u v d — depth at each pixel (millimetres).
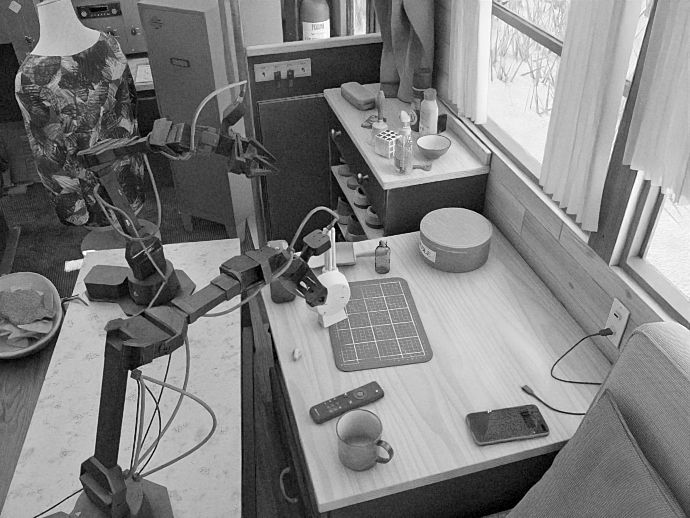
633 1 1049
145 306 1703
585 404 1281
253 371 2170
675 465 911
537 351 1401
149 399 1456
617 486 912
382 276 1622
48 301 2347
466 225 1652
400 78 2064
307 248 1325
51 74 2128
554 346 1413
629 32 1079
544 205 1529
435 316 1498
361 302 1537
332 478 1154
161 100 2471
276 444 1926
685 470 894
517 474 1249
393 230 1811
